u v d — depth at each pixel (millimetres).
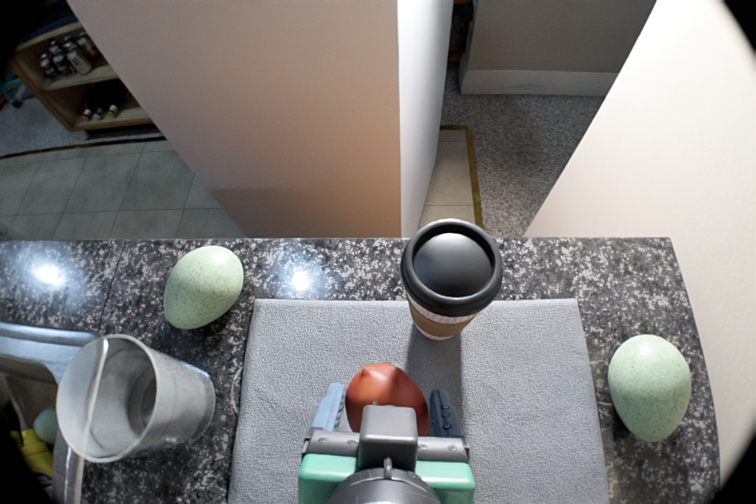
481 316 312
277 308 325
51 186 1612
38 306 341
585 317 309
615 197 478
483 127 1599
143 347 318
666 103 363
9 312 340
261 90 597
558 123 1590
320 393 292
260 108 640
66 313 336
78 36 1370
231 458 275
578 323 304
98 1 488
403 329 311
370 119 592
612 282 321
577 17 1326
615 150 473
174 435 283
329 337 311
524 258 337
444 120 1629
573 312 309
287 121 653
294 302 327
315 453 163
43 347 319
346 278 338
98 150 1690
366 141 644
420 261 221
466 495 146
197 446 279
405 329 311
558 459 258
